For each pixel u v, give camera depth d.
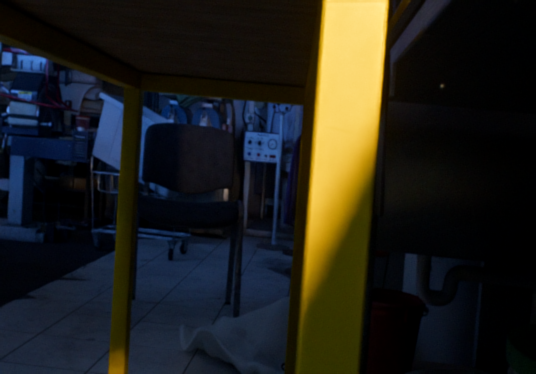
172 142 3.201
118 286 1.336
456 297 2.077
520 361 0.672
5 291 3.109
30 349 2.329
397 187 1.469
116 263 1.333
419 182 1.464
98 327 2.670
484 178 1.450
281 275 4.146
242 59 0.984
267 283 3.859
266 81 1.272
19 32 0.742
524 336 0.738
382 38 0.329
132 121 1.316
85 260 4.056
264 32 0.738
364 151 0.333
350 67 0.331
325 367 0.340
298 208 1.309
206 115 5.457
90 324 2.701
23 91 4.426
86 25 0.806
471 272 1.729
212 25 0.725
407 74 0.937
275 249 5.137
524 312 2.124
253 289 3.660
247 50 0.888
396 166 1.464
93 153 4.376
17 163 4.584
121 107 4.255
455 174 1.455
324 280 0.337
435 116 1.446
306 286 0.338
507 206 1.452
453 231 1.468
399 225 1.477
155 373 2.208
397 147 1.460
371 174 0.333
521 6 0.494
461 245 1.470
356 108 0.332
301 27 0.688
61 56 0.876
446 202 1.463
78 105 6.023
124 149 1.320
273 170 7.147
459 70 0.851
